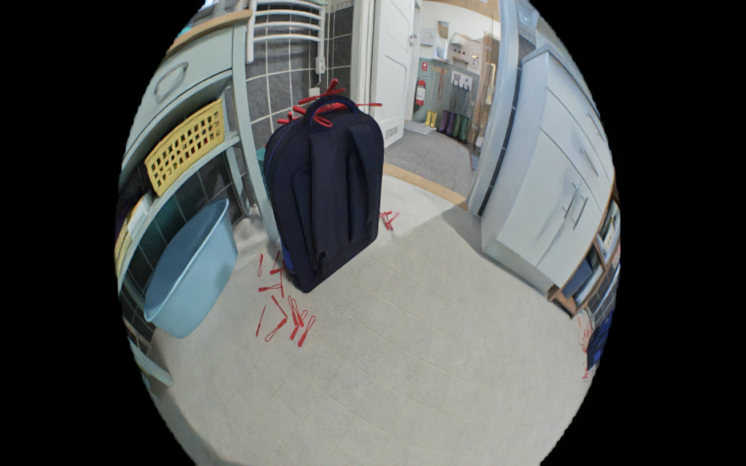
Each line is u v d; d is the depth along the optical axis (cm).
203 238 46.5
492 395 26.6
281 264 54.5
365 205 45.9
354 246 55.3
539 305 42.8
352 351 38.8
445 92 201.5
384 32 62.1
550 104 14.0
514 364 30.7
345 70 74.6
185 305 25.2
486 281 53.5
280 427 22.3
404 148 140.4
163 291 23.2
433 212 79.2
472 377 32.1
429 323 44.3
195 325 29.9
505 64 29.7
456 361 36.1
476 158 159.7
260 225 66.8
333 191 35.4
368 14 48.0
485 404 25.5
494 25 66.2
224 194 56.0
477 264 59.0
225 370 27.0
